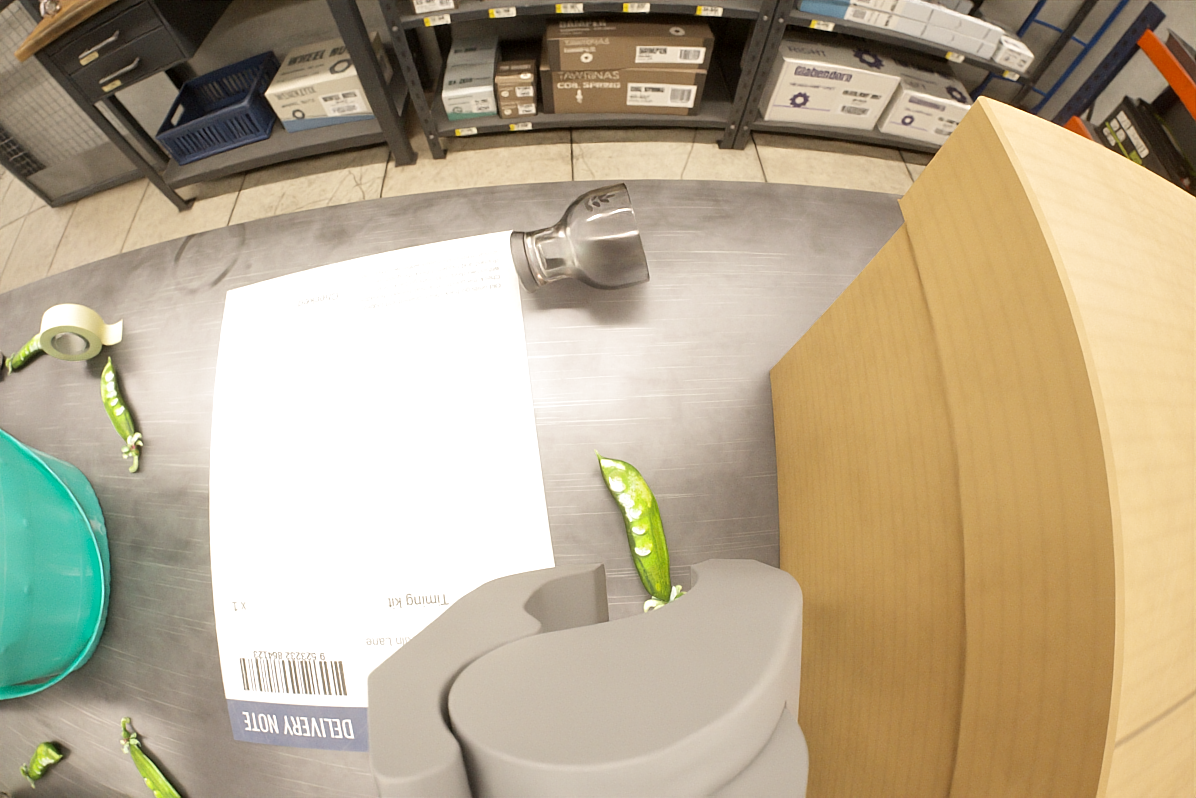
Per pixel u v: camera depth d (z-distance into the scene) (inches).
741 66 56.33
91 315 10.37
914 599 4.97
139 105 52.68
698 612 3.53
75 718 7.82
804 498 8.65
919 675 4.55
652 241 11.90
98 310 11.69
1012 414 3.52
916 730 4.32
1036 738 2.48
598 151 57.17
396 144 53.22
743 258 11.77
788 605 3.41
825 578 7.46
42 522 7.29
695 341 11.10
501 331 11.13
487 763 2.00
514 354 10.97
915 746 4.24
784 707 2.79
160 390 10.83
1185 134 28.08
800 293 11.49
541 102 53.91
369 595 9.42
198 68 50.64
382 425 10.50
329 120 51.01
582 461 10.31
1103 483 2.43
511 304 11.33
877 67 44.93
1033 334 3.25
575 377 10.85
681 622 3.39
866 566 6.22
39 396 10.80
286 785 7.97
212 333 11.30
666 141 57.76
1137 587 2.08
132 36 29.23
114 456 10.25
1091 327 2.70
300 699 8.64
